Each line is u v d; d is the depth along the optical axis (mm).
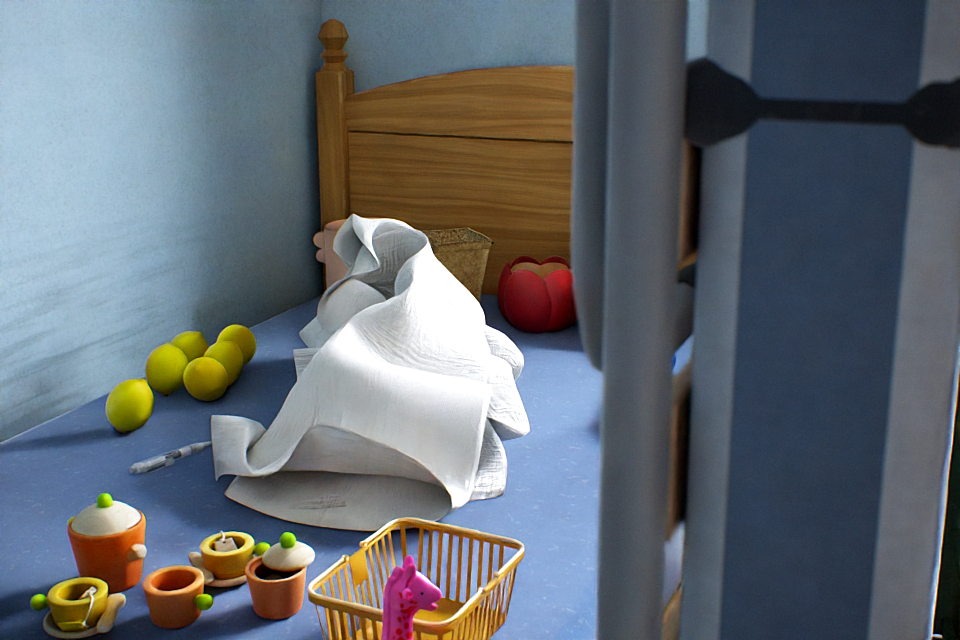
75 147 1822
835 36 322
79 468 1488
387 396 1407
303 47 2392
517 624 1123
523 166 2279
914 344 336
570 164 2241
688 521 383
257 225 2304
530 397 1736
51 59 1757
